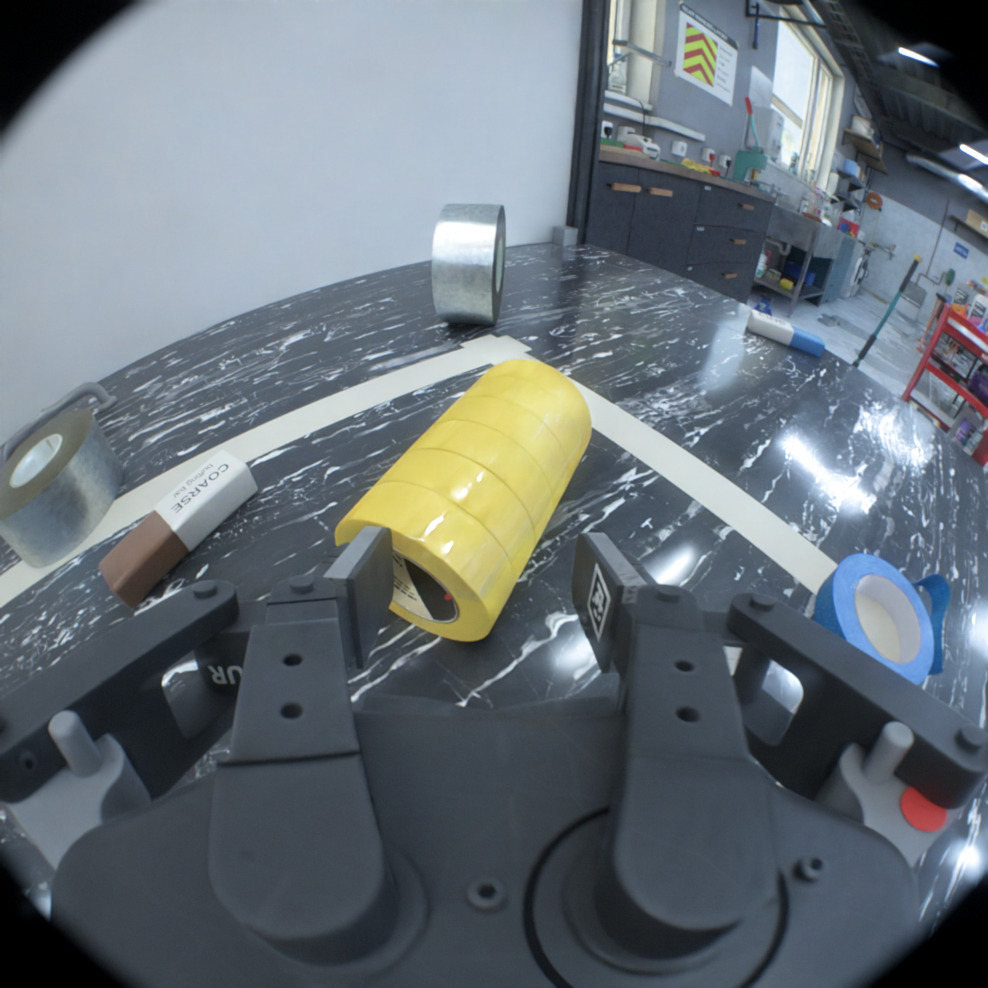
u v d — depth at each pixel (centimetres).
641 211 115.6
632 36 120.4
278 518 24.4
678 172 109.8
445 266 35.1
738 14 105.9
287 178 41.3
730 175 205.6
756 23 109.9
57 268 26.6
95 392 32.1
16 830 6.8
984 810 8.1
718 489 27.3
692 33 112.0
